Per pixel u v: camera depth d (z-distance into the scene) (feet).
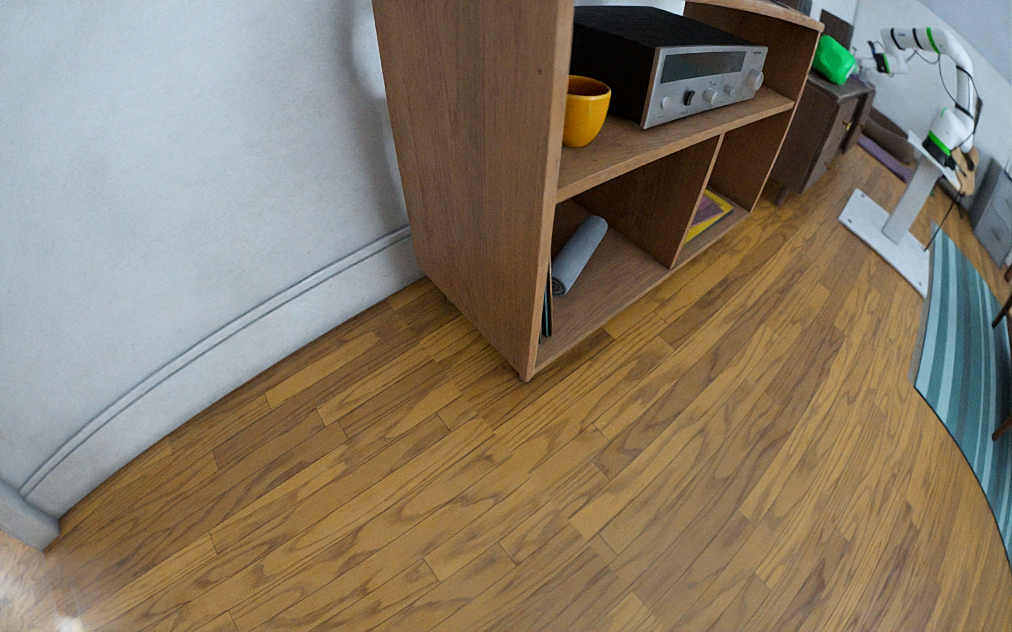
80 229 1.409
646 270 2.919
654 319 3.198
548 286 2.145
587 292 2.791
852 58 2.553
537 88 1.119
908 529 1.994
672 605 2.004
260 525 2.286
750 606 1.938
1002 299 3.645
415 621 2.005
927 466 2.259
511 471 2.522
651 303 3.296
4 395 1.340
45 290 1.386
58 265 1.394
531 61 1.066
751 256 3.670
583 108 1.439
